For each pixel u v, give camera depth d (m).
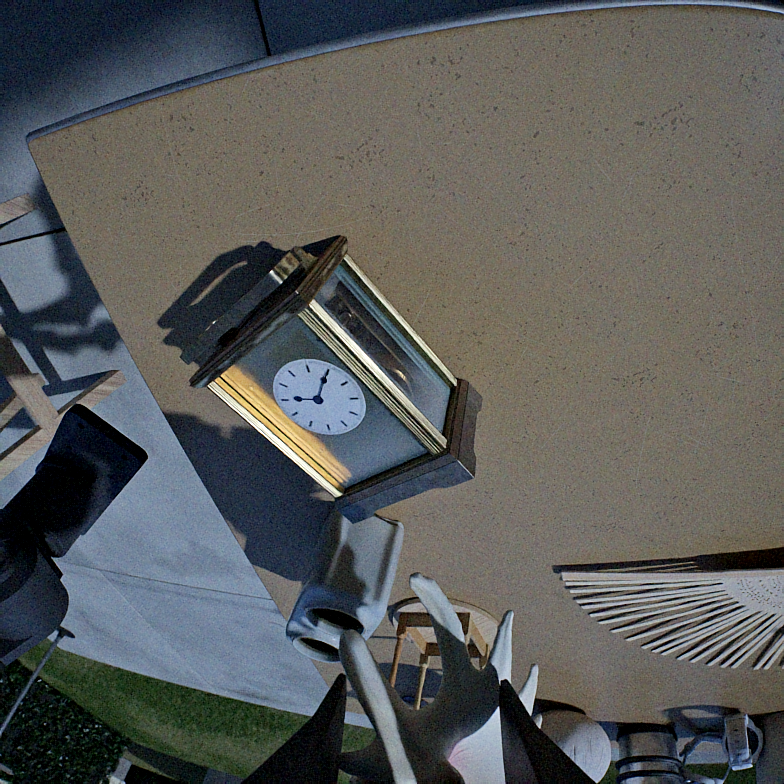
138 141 0.213
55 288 1.269
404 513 0.341
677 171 0.174
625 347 0.225
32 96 0.935
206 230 0.236
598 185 0.185
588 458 0.273
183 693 3.665
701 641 0.367
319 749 0.135
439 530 0.344
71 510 0.367
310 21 0.765
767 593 0.300
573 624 0.386
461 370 0.254
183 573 2.194
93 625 3.140
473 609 0.395
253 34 0.794
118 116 0.207
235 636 2.552
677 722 0.479
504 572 0.359
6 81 0.920
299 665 2.611
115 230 0.247
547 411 0.259
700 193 0.177
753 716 0.445
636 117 0.167
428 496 0.324
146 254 0.252
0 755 4.496
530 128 0.178
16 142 1.013
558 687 0.469
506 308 0.227
